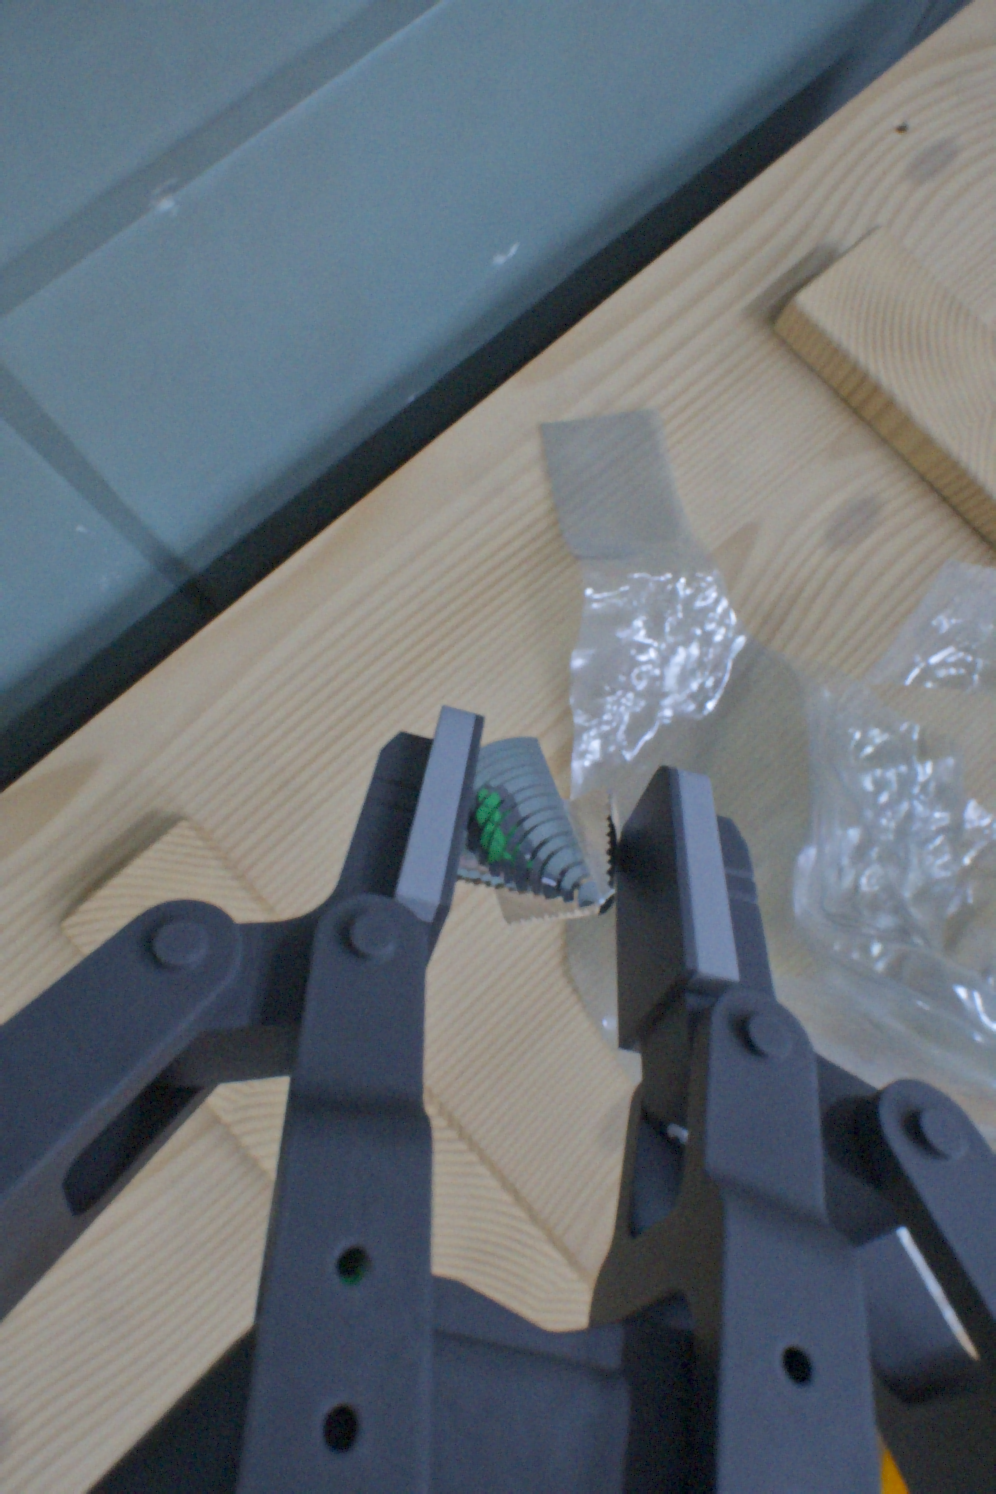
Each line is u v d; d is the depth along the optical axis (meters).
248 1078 0.087
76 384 0.246
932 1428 0.076
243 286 0.264
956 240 0.374
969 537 0.351
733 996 0.088
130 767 0.319
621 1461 0.057
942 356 0.340
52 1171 0.064
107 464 0.285
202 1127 0.300
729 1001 0.087
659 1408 0.060
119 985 0.073
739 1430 0.055
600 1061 0.310
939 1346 0.085
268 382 0.315
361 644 0.331
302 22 0.206
